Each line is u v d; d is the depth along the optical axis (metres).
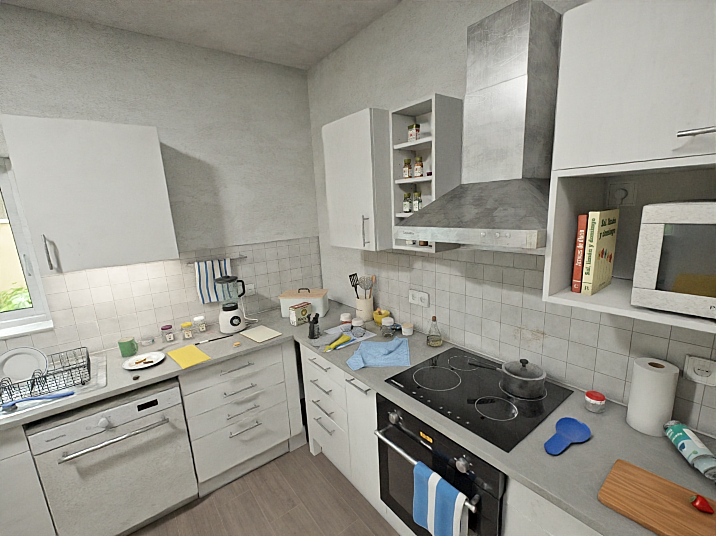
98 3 1.637
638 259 0.828
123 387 1.589
